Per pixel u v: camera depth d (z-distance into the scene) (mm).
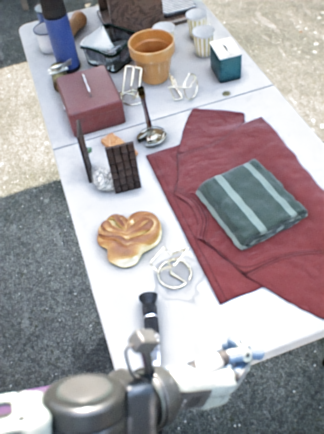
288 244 1105
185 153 1328
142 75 1536
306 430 1541
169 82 1554
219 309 1027
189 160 1308
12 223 2210
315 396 1605
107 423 434
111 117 1413
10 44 3215
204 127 1390
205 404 551
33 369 1755
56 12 1473
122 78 1592
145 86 1552
